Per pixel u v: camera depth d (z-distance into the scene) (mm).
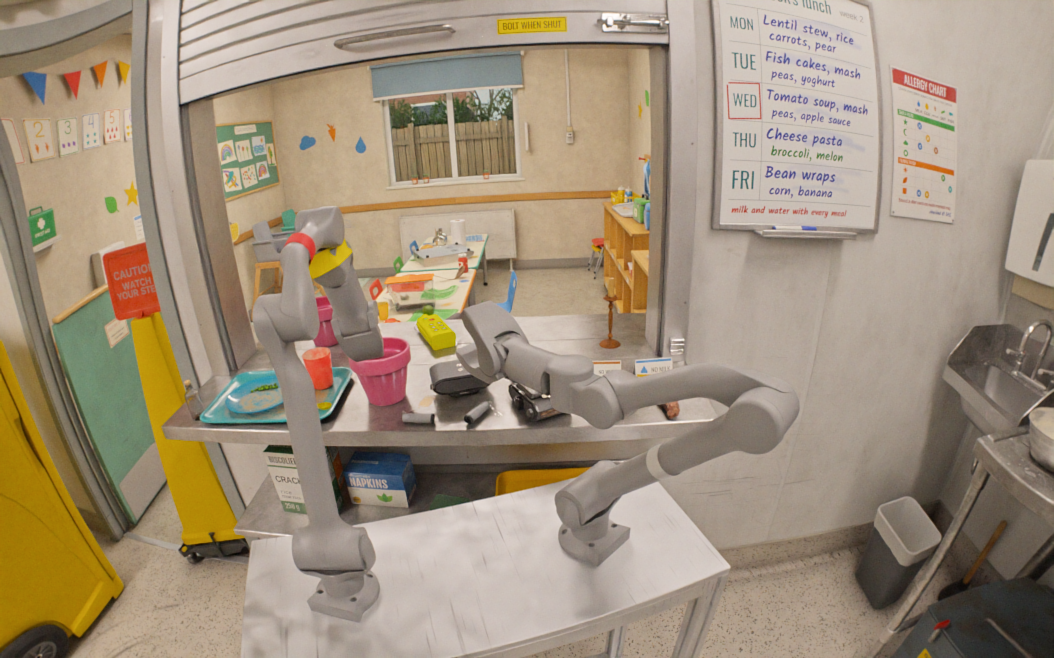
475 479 1443
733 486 1495
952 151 1019
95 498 1688
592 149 4939
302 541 677
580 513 753
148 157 1114
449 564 802
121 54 2277
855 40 934
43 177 1817
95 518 1751
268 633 651
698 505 1527
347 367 1303
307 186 5148
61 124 1881
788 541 1598
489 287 4932
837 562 1604
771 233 1111
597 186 5090
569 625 677
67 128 1940
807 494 1512
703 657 1359
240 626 1497
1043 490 605
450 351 1410
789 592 1533
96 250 2428
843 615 1364
